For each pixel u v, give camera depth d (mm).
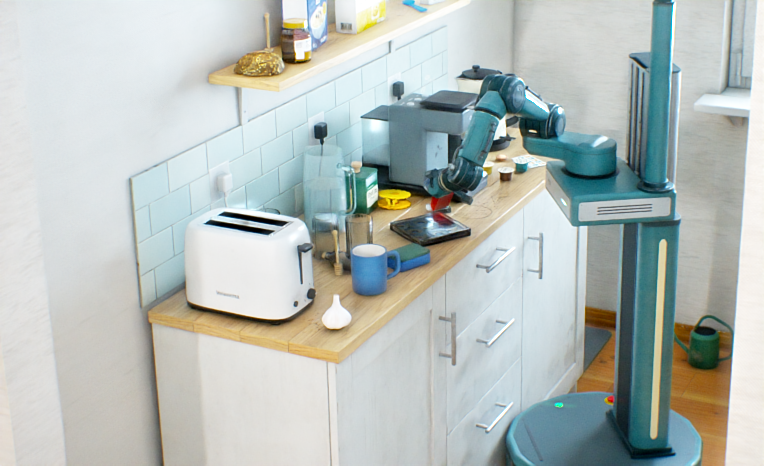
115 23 2754
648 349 3461
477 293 3422
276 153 3374
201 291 2918
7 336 2240
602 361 4614
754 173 1555
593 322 4896
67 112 2658
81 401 2817
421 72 4070
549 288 3947
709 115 4479
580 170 3345
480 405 3545
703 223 4603
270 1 3271
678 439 3636
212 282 2895
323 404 2812
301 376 2817
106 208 2807
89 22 2681
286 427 2878
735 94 4439
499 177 3753
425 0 3757
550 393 4066
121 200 2849
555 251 3952
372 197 3495
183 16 2961
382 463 3060
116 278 2869
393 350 3033
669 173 3326
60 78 2626
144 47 2851
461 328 3357
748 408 1647
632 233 3447
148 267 2953
